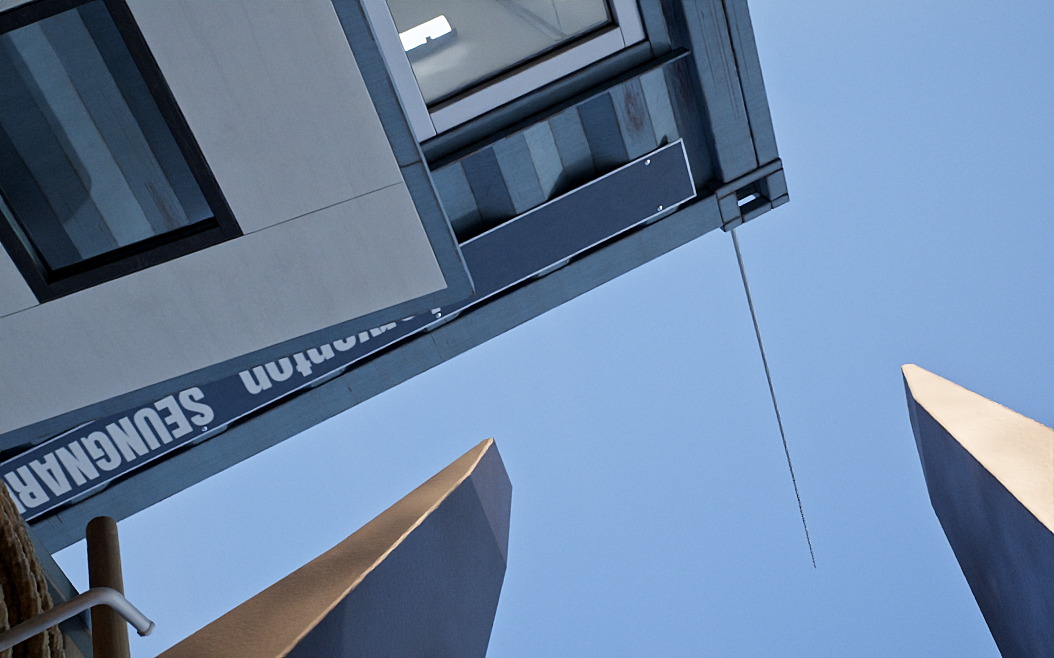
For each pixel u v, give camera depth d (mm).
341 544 151
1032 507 112
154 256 2043
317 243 2059
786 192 2761
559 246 2620
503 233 2558
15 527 953
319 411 2600
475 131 2424
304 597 136
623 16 2431
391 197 2024
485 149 2469
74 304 2080
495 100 2417
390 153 1980
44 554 1086
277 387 2538
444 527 159
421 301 2144
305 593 137
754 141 2672
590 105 2522
